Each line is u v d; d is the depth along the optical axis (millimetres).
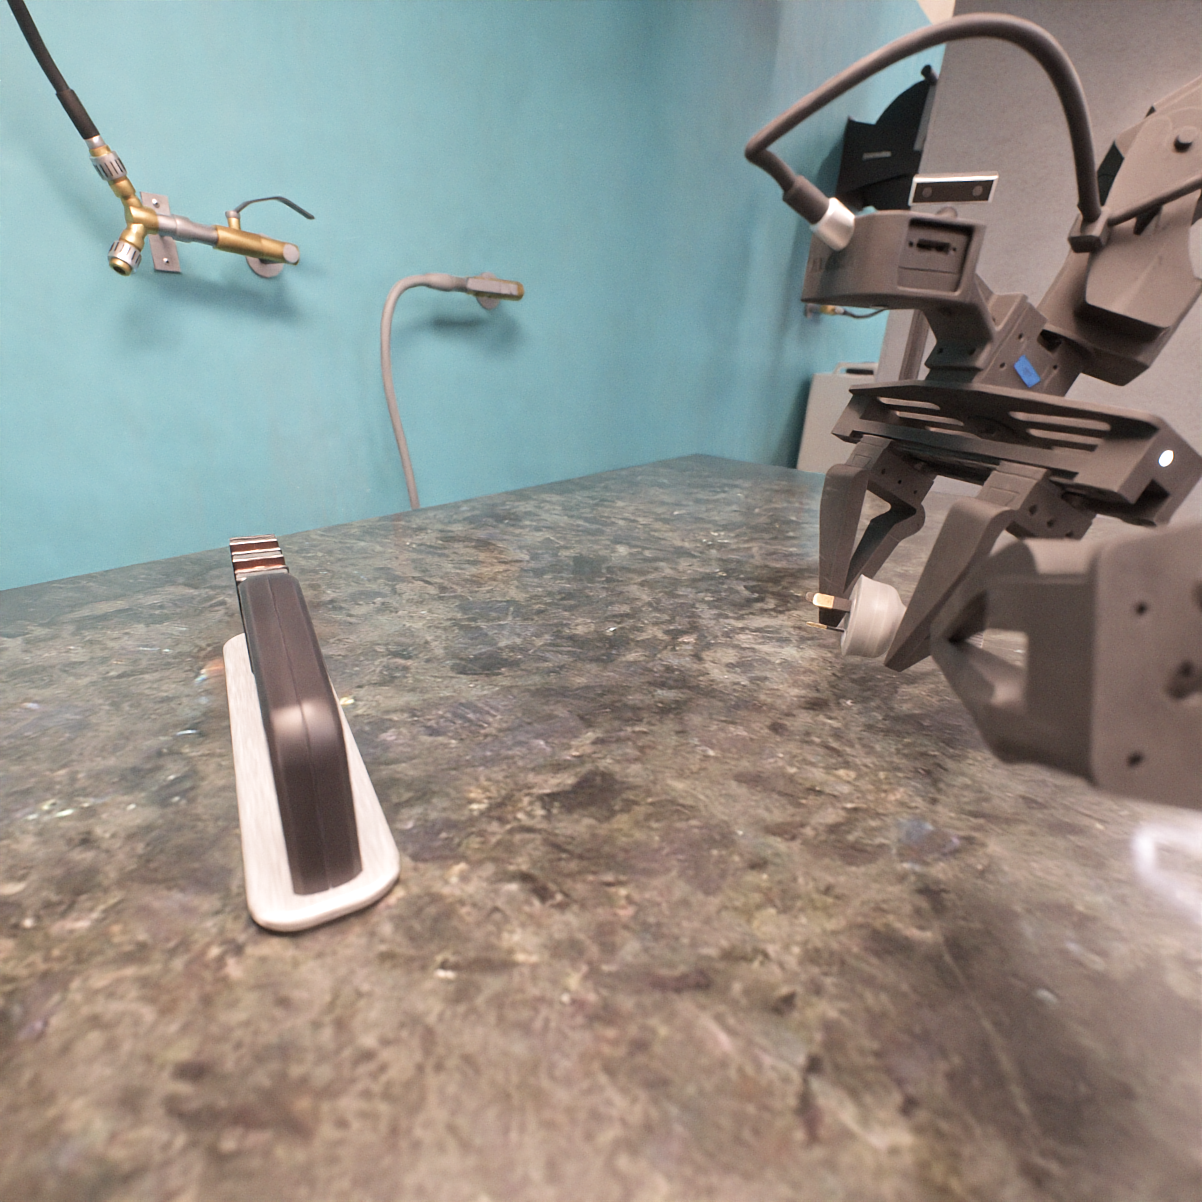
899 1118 159
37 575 753
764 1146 152
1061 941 210
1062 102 206
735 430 1986
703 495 815
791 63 1654
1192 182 218
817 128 1849
